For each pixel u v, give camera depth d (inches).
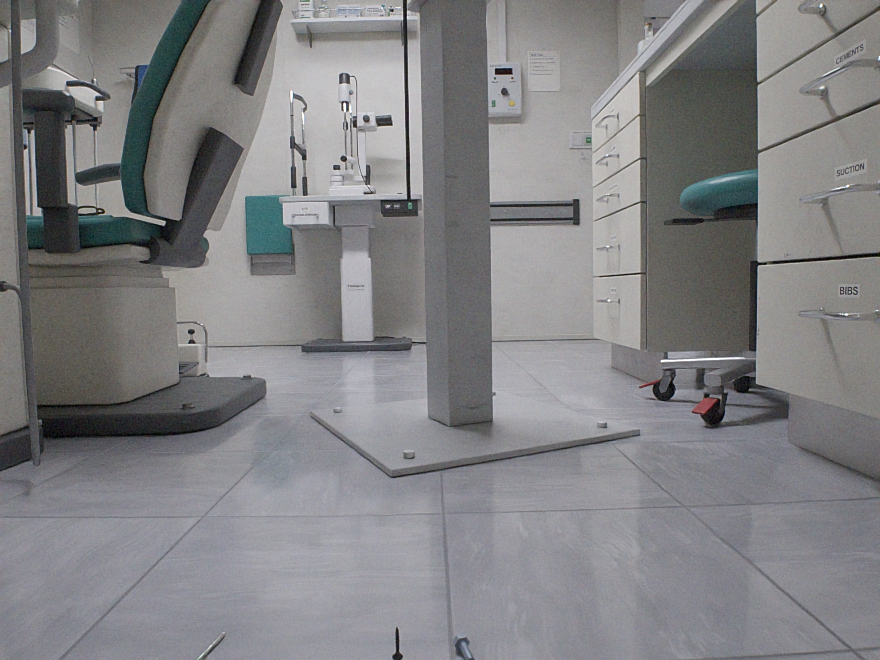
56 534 26.19
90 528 26.91
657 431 43.48
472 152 44.13
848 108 29.35
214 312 122.13
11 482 33.71
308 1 114.57
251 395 56.74
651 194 60.22
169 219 51.04
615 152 67.84
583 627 18.40
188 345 72.50
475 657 17.01
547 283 122.08
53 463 37.66
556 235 121.43
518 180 120.64
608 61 119.10
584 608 19.53
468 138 43.92
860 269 28.95
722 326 61.17
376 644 17.76
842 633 17.37
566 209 120.57
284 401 58.85
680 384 64.04
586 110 119.75
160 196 46.43
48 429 44.73
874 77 27.41
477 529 26.39
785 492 29.81
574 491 31.06
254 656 17.18
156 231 50.23
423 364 86.49
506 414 48.47
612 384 65.14
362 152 110.64
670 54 53.17
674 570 21.97
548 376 72.16
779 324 36.21
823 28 30.94
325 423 47.01
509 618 19.06
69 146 110.76
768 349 37.50
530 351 101.42
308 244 121.30
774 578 21.01
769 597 19.71
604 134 71.88
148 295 53.78
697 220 48.47
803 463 34.56
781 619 18.34
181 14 44.07
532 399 57.37
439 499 30.34
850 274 29.69
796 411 38.52
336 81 119.12
